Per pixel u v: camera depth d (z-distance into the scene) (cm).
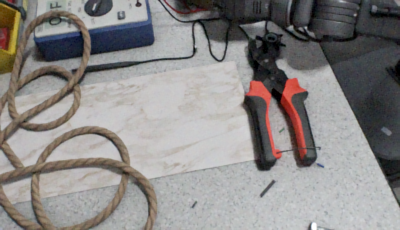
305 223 48.2
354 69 143.2
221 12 62.2
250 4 59.1
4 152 55.0
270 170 52.4
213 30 68.0
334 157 53.0
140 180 50.6
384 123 129.6
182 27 68.8
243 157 53.5
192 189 51.4
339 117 56.6
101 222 49.5
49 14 61.2
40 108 58.3
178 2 72.6
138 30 63.1
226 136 55.5
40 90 62.2
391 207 48.8
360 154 53.1
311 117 56.9
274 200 50.0
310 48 64.5
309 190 50.5
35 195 50.5
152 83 61.7
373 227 47.5
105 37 63.1
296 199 49.9
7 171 54.1
